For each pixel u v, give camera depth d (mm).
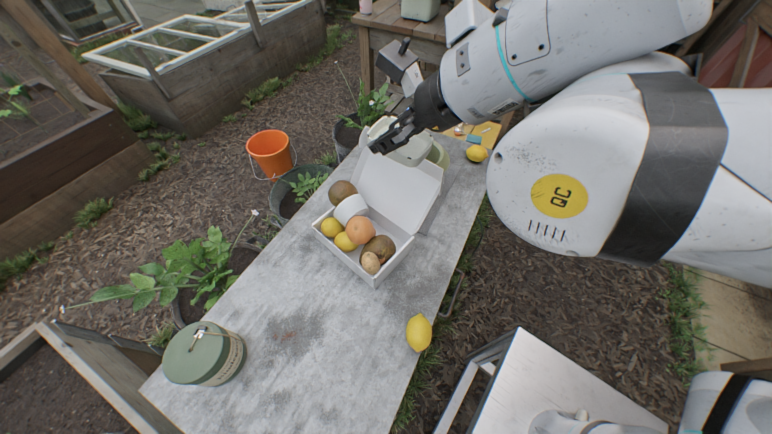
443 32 1275
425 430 1052
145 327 1284
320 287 636
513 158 165
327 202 789
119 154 1695
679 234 127
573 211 155
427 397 1117
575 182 147
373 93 1477
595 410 629
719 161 111
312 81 2645
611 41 196
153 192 1795
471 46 266
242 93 2328
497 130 1373
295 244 706
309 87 2575
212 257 855
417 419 1073
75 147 1502
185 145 2075
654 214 127
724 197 114
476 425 614
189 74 1901
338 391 514
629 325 1282
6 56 3015
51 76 1418
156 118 2167
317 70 2777
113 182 1724
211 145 2074
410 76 350
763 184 110
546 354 700
